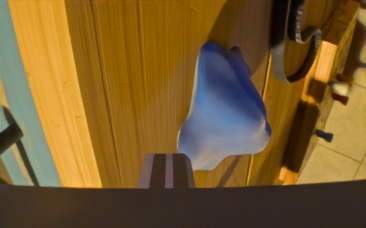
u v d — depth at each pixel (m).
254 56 0.296
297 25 0.339
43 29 0.125
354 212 0.057
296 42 0.403
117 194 0.064
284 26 0.298
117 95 0.162
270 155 0.517
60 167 0.189
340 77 0.596
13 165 0.301
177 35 0.185
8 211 0.056
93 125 0.155
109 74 0.151
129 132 0.182
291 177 0.660
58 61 0.131
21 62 0.185
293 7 0.331
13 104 0.223
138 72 0.169
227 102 0.213
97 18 0.132
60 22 0.120
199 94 0.207
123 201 0.062
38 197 0.062
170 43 0.182
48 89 0.148
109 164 0.177
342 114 0.810
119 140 0.177
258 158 0.455
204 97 0.208
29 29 0.131
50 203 0.060
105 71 0.148
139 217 0.057
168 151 0.228
